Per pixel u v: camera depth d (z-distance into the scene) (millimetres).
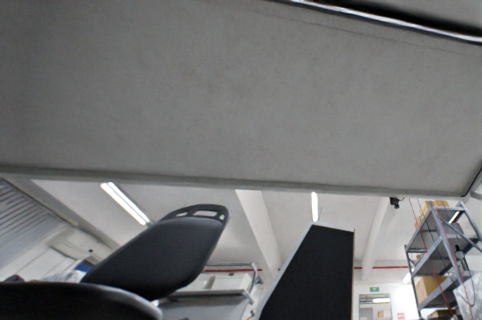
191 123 551
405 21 824
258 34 430
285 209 4408
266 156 649
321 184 759
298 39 442
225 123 560
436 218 2207
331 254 897
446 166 753
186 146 598
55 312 388
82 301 409
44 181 2715
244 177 701
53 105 489
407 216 5028
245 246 5313
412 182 797
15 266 2690
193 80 479
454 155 719
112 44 419
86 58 432
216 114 540
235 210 3319
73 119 516
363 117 585
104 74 455
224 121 556
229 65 464
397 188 814
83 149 575
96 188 3295
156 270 721
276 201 4201
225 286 2806
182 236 844
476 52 464
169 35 418
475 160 745
